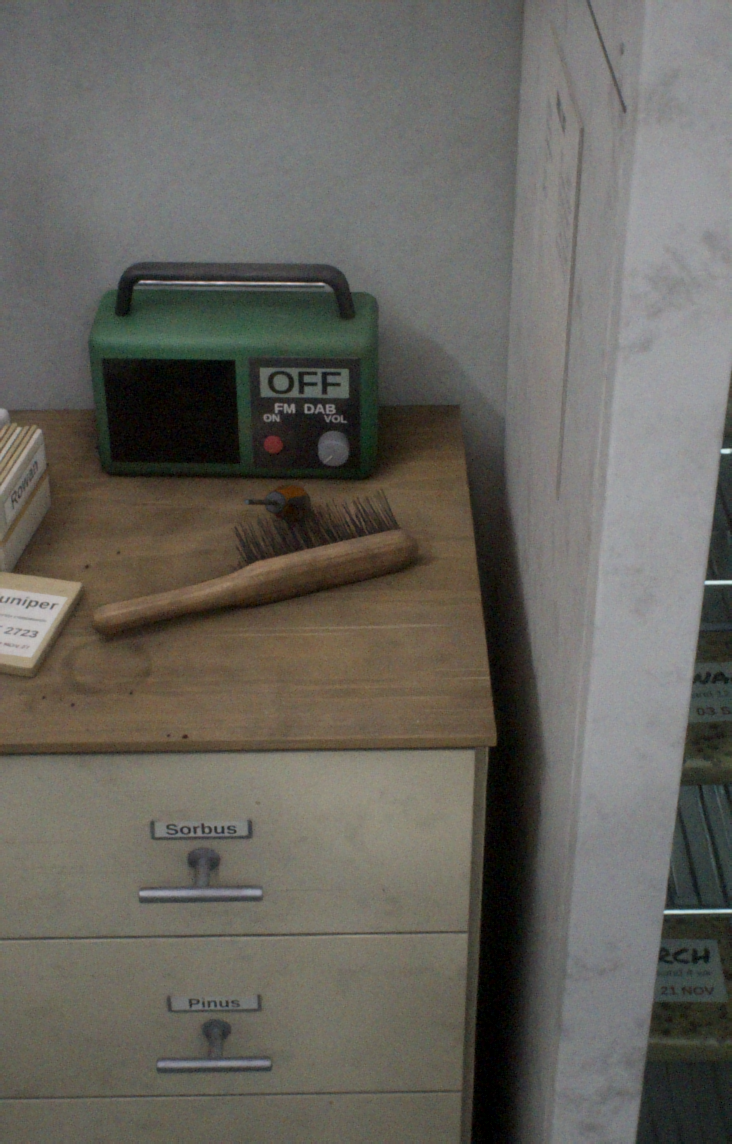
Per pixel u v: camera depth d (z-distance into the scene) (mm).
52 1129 1738
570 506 1350
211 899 1503
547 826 1534
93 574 1638
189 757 1477
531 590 1641
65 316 1815
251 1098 1717
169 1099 1716
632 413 1135
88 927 1585
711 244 1071
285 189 1743
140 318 1705
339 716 1480
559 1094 1502
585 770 1302
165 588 1621
